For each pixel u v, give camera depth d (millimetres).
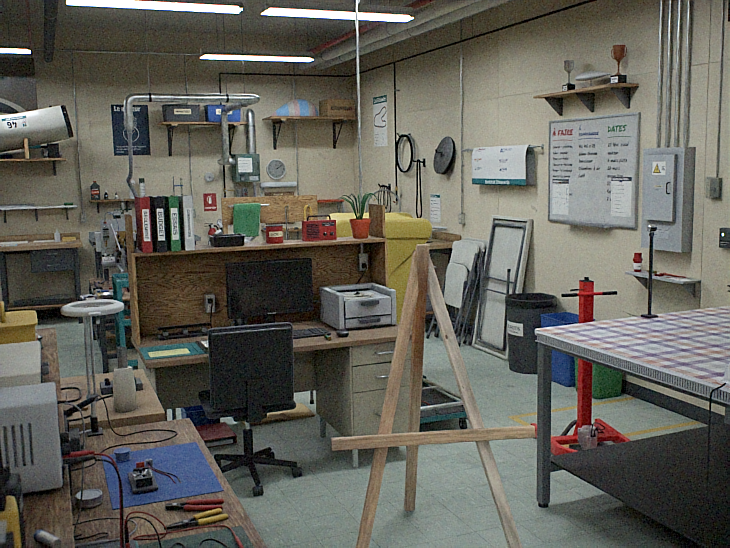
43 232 9190
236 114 9445
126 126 7381
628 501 3405
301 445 4860
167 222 4401
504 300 6968
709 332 3667
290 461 4364
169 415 5510
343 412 4526
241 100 7745
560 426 5106
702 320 3941
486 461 3293
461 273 7422
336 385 4606
